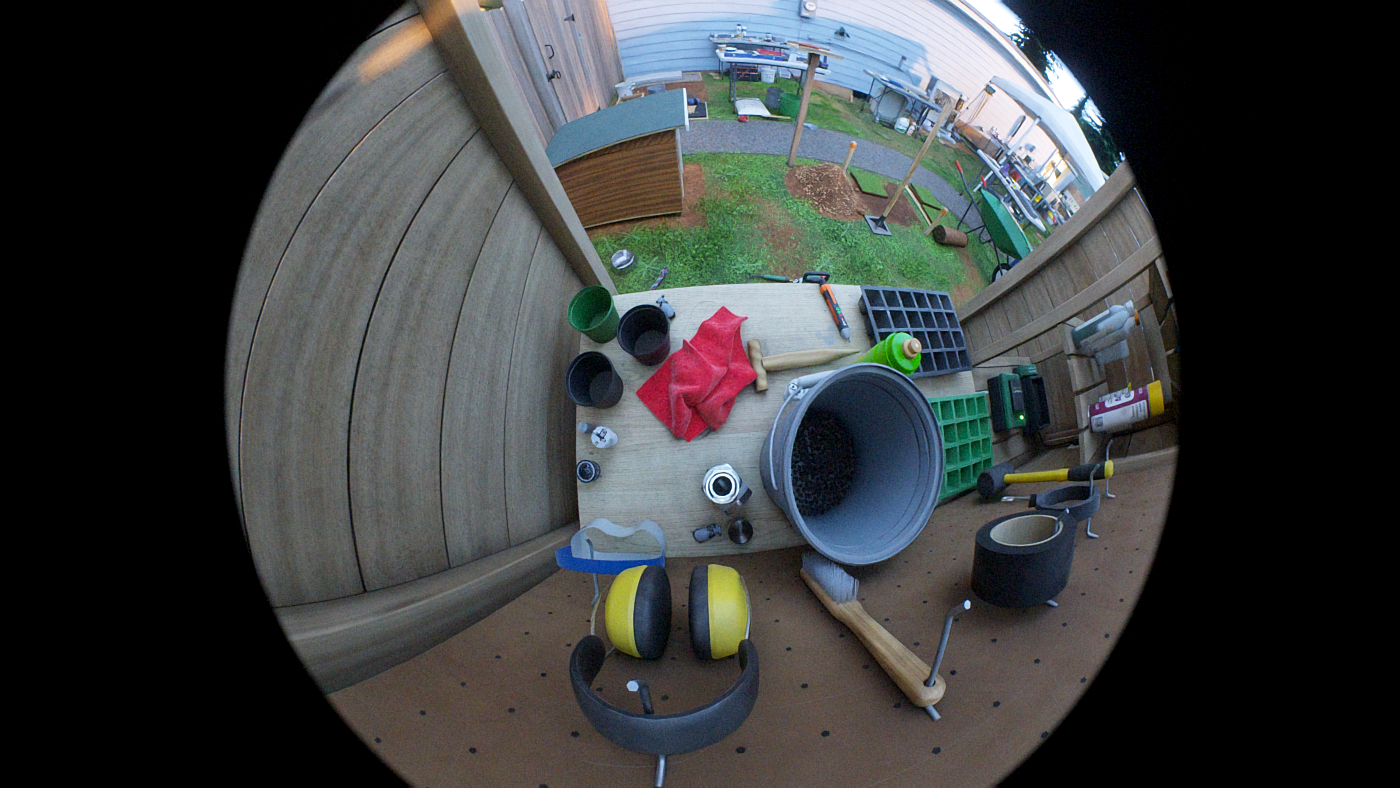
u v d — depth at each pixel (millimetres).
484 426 337
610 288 839
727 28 1770
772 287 583
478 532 281
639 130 1038
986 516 276
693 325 566
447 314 258
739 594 175
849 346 548
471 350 313
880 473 394
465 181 233
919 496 280
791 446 282
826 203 1703
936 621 129
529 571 317
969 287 1583
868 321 533
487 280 338
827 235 1666
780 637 186
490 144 255
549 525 479
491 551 297
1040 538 96
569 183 1272
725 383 527
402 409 185
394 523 144
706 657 147
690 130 2040
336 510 71
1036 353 566
